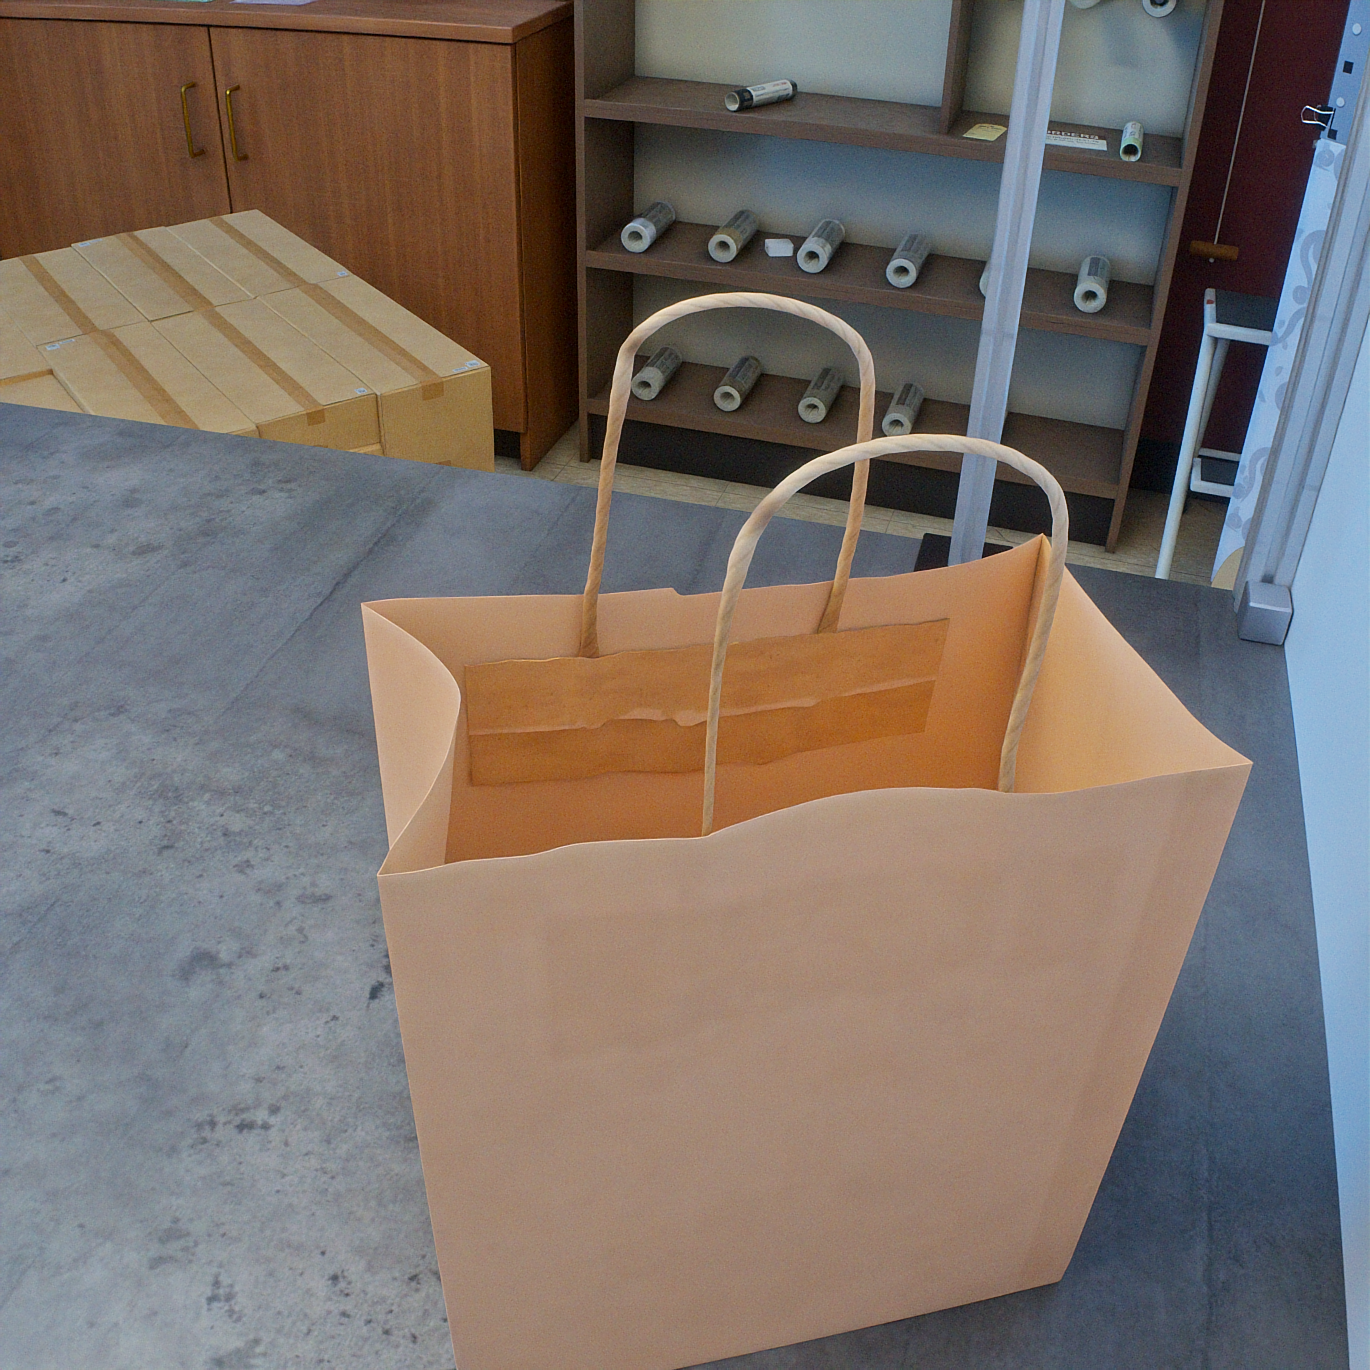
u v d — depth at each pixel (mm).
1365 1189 513
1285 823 729
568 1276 434
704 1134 408
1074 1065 431
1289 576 868
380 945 647
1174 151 2210
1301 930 665
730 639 448
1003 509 2504
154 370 1798
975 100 2357
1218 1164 557
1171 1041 609
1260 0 2148
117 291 2036
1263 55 2191
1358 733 654
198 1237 521
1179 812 374
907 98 2389
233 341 1879
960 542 897
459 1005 356
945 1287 494
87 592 884
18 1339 483
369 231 2455
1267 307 2180
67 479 1006
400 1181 545
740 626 445
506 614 428
